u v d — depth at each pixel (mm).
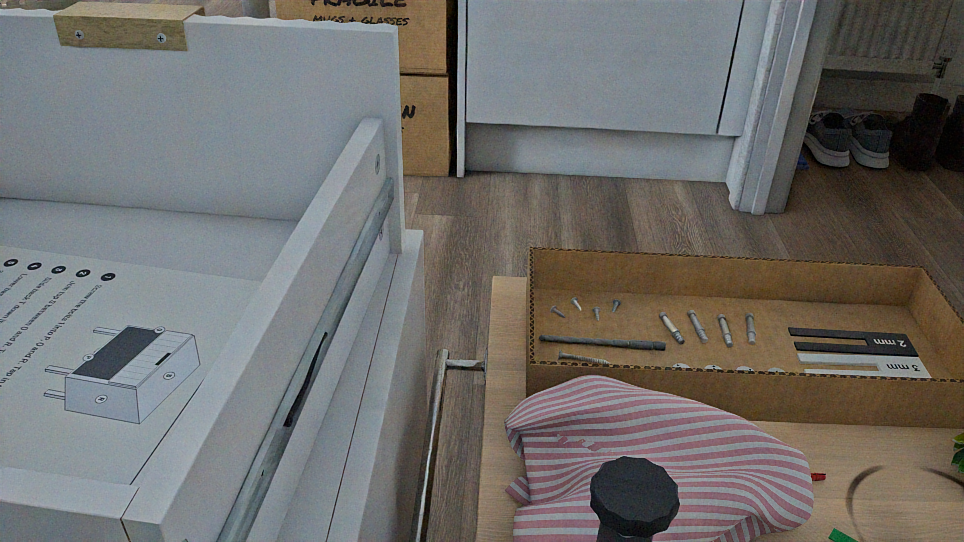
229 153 587
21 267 553
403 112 1834
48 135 597
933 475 511
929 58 2206
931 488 501
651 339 620
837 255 1672
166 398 447
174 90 562
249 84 553
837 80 2337
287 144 577
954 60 2295
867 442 535
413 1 1681
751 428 459
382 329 541
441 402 647
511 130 1893
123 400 444
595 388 493
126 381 457
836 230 1761
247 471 346
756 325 638
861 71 2332
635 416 475
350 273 481
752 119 1702
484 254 1639
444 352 698
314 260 421
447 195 1848
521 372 589
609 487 328
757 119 1695
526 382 564
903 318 650
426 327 1430
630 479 332
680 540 417
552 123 1824
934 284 622
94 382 456
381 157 561
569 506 432
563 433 491
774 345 617
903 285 653
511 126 1887
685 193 1888
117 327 499
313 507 413
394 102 548
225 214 620
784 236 1732
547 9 1674
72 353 477
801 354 603
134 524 267
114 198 624
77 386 452
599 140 1897
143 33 538
